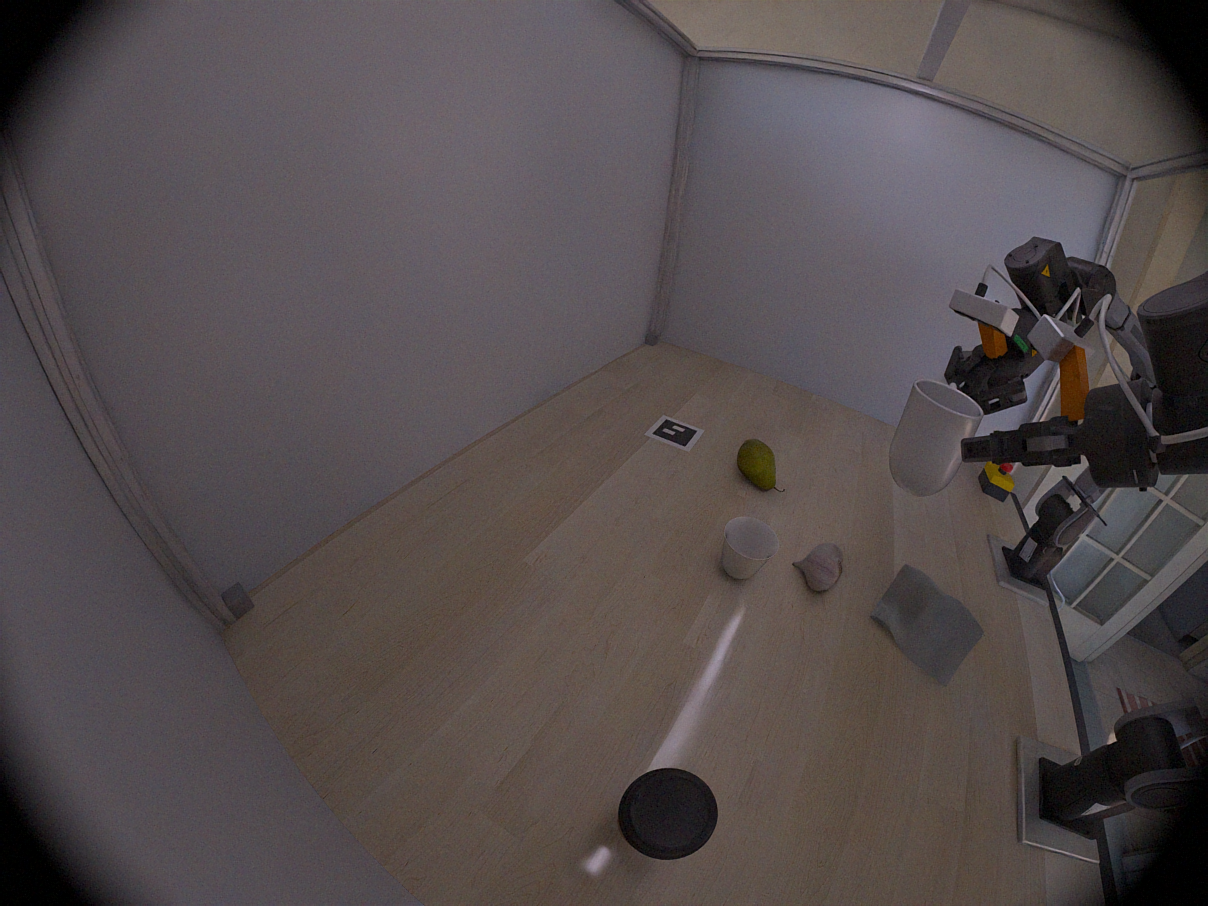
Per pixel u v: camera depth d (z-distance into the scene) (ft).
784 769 0.941
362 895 0.410
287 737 0.834
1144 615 2.384
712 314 3.350
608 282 2.727
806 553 1.710
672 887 0.663
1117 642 3.237
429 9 0.847
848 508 1.988
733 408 2.779
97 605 0.332
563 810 0.843
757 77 2.129
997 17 1.664
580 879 0.679
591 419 2.486
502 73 1.266
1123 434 0.402
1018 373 0.959
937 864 0.567
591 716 1.093
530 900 0.616
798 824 0.787
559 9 1.246
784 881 0.645
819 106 2.030
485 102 1.294
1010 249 1.726
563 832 0.790
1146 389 0.378
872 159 2.039
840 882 0.609
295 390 1.200
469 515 1.746
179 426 0.841
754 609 1.457
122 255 0.517
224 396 0.962
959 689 1.078
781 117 2.225
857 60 3.018
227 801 0.336
